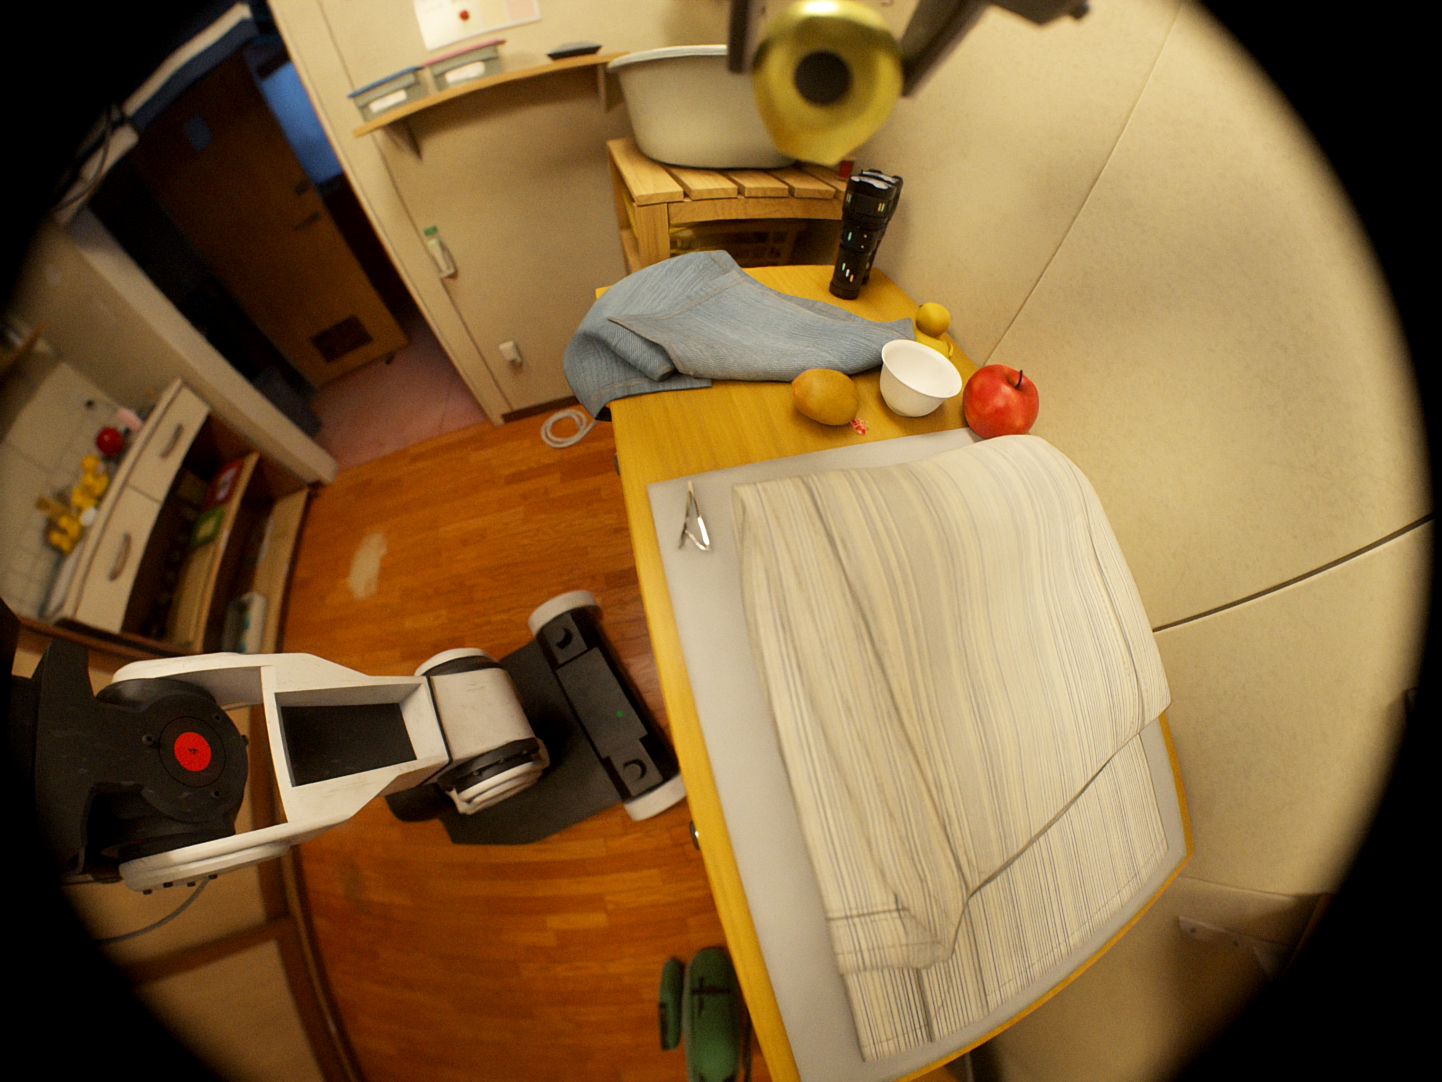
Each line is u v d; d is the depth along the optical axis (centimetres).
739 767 18.4
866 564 18.5
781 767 18.3
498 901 69.1
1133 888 10.1
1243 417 9.8
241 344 139.1
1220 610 13.0
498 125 52.5
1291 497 7.3
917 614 17.6
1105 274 16.6
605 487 127.5
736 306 36.3
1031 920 11.4
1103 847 12.5
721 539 24.5
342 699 25.6
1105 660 16.2
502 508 124.7
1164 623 17.9
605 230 86.4
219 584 92.8
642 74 27.9
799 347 31.5
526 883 72.5
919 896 12.6
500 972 58.0
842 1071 8.5
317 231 98.2
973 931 11.8
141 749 7.1
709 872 15.9
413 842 74.4
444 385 158.0
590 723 77.2
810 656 18.8
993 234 25.2
